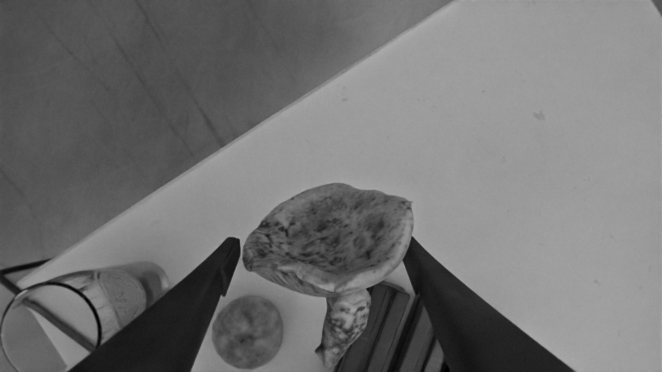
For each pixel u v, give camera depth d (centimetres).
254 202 46.6
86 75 119.4
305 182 46.8
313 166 46.9
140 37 120.3
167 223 46.1
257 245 15.0
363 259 13.4
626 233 48.0
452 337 9.3
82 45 119.6
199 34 121.0
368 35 122.8
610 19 48.8
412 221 13.5
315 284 12.1
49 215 117.8
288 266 12.5
